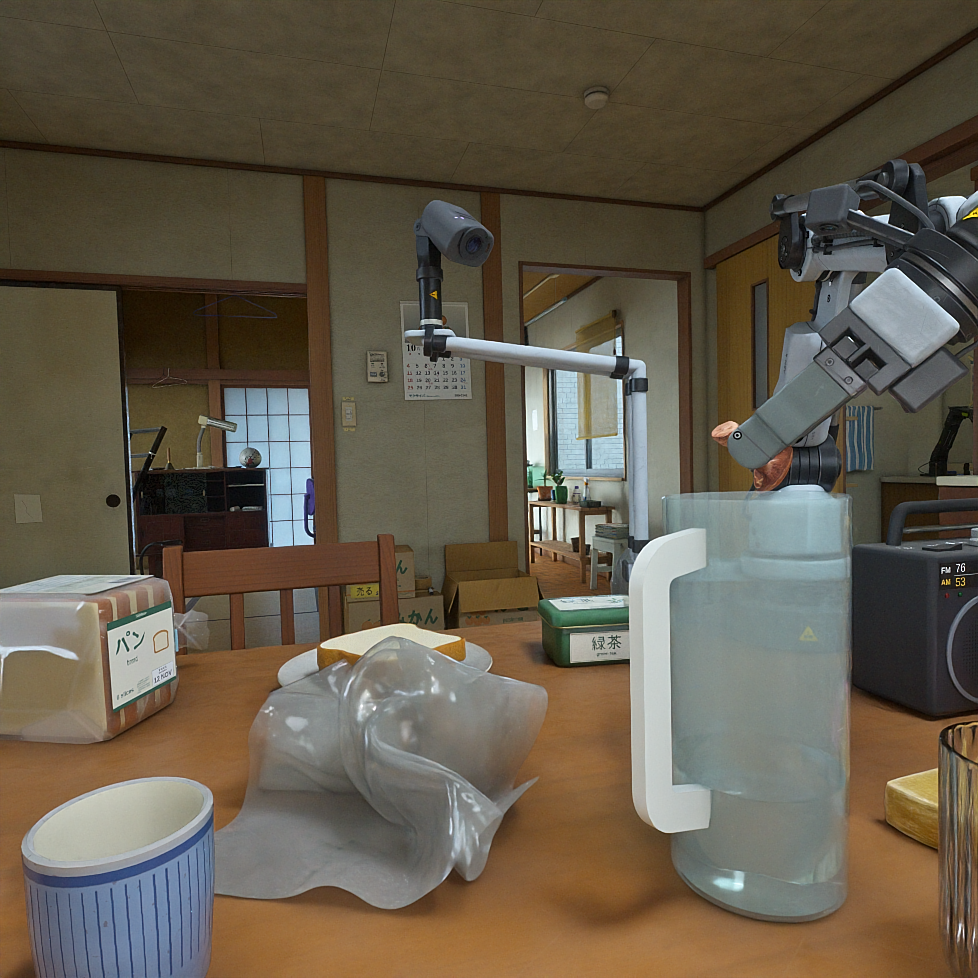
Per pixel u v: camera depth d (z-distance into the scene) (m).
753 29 2.266
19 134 2.834
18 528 2.971
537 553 6.784
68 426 3.012
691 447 3.885
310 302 3.263
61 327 2.991
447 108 2.716
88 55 2.314
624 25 2.228
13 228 2.915
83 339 3.017
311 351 3.272
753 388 3.438
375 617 3.071
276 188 3.213
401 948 0.300
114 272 3.031
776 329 3.256
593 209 3.666
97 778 0.477
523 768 0.475
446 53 2.354
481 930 0.311
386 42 2.285
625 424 4.893
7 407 2.943
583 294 5.519
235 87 2.529
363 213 3.332
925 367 0.381
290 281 3.246
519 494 3.602
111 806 0.288
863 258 0.555
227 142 2.949
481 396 3.536
